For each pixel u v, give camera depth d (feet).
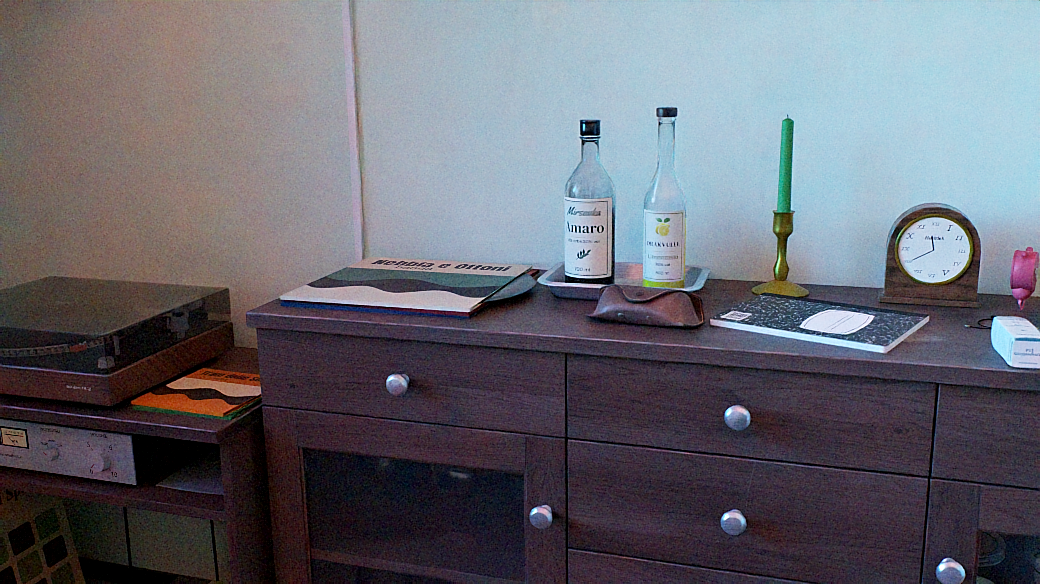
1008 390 3.987
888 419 4.162
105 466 5.447
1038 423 3.979
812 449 4.293
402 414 4.904
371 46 5.983
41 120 6.879
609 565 4.729
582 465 4.657
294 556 5.313
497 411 4.734
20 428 5.626
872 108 5.176
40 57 6.764
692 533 4.557
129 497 5.377
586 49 5.578
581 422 4.609
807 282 5.480
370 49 5.989
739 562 4.516
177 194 6.660
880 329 4.404
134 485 5.528
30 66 6.807
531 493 4.775
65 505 7.618
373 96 6.052
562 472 4.698
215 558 7.143
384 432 4.961
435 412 4.843
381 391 4.913
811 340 4.349
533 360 4.616
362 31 5.980
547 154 5.786
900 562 4.282
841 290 5.267
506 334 4.587
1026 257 4.720
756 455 4.378
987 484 4.107
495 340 4.611
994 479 4.081
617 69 5.549
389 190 6.158
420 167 6.058
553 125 5.736
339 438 5.054
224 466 5.119
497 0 5.676
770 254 5.509
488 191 5.953
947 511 4.170
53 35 6.690
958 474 4.122
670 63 5.450
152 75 6.515
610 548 4.707
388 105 6.034
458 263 5.823
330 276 5.530
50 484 5.558
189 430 5.031
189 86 6.445
